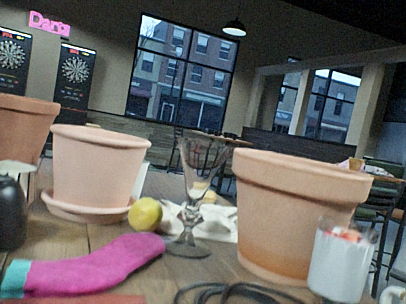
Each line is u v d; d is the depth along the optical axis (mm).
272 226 495
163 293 421
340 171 606
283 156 655
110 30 7034
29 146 949
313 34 8686
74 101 6814
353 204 498
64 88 6716
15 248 460
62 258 461
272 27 8269
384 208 2906
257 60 8268
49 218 596
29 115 914
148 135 7618
